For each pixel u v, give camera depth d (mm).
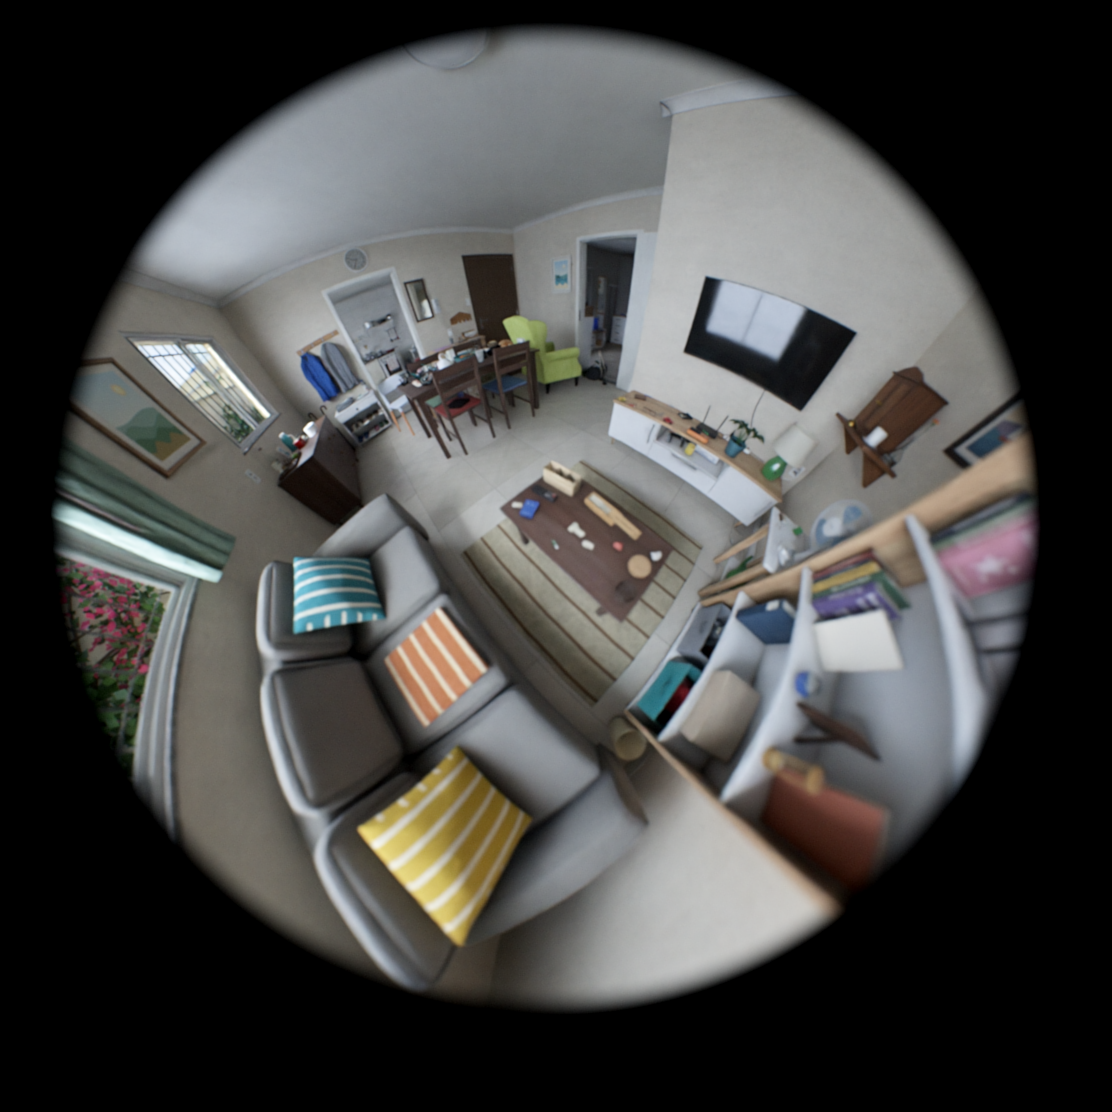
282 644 321
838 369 373
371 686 517
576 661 954
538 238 1521
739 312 601
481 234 1408
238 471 499
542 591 1184
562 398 2522
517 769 413
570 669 930
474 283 1978
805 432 675
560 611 1114
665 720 633
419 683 570
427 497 1661
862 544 205
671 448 1424
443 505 1597
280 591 413
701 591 1058
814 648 250
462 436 2147
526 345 1527
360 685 466
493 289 2218
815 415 614
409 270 1330
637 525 913
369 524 852
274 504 751
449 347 2328
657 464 1739
